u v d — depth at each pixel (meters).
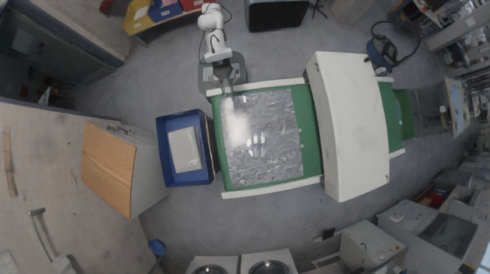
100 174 0.859
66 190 0.641
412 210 1.168
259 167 0.926
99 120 1.251
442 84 1.565
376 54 1.492
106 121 1.374
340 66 0.647
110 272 0.716
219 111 0.940
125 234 1.244
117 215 1.242
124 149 0.866
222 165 0.933
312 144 0.933
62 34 0.516
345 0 1.321
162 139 1.150
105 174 0.859
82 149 0.865
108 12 1.080
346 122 0.637
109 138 0.868
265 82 0.934
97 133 0.870
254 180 0.923
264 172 0.925
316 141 0.934
